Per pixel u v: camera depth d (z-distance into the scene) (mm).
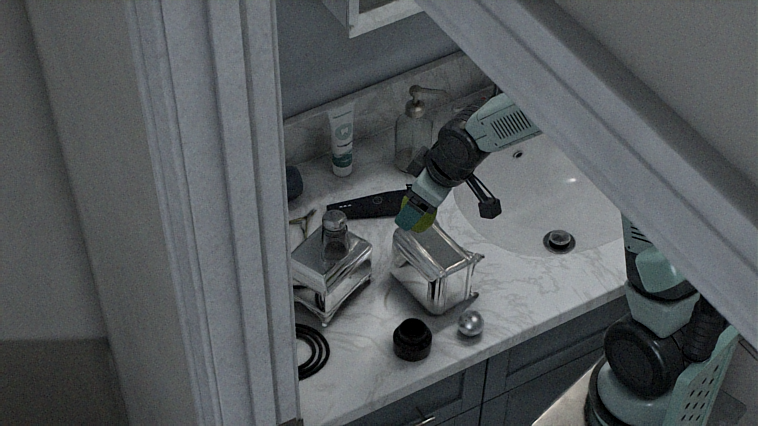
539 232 2459
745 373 3115
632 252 1586
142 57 1346
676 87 580
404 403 2155
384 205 2257
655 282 1412
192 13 1269
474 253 2215
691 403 1542
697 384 1508
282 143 1470
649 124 585
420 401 2176
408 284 2135
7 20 1873
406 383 2058
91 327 2446
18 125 2020
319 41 2197
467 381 2189
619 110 598
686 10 552
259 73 1368
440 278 2056
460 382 2195
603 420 1767
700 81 563
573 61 616
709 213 568
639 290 1610
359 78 2309
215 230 1514
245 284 1596
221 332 1660
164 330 1930
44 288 2310
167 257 1699
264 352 1718
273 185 1506
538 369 2281
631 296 1629
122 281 2082
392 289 2175
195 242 1520
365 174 2340
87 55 1631
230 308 1633
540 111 680
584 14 621
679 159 573
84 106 1779
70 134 1960
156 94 1367
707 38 547
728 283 593
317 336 2122
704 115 571
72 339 2445
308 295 2104
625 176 632
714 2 534
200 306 1610
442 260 2071
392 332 2120
